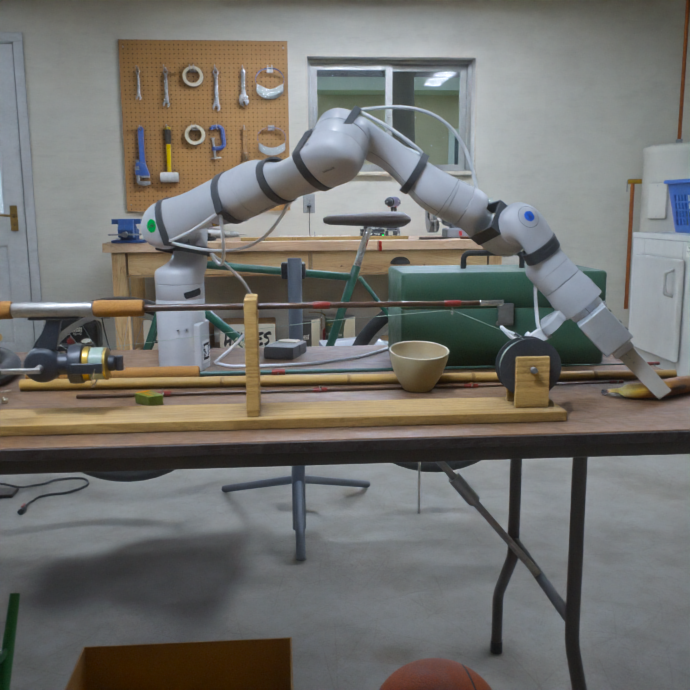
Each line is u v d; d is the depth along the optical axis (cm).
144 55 463.9
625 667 185.8
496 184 494.5
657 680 180.6
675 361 389.0
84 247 482.4
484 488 304.1
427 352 143.3
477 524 269.8
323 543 255.4
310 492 301.1
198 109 471.4
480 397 135.0
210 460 116.5
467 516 276.8
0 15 456.6
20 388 141.2
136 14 461.9
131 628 204.5
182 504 289.8
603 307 126.9
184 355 156.7
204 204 143.0
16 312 114.5
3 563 242.5
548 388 121.0
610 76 488.4
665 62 489.4
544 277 131.6
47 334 116.2
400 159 130.1
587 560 241.9
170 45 464.1
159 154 474.1
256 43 467.4
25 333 488.8
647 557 243.7
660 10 483.8
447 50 478.5
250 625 205.5
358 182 488.0
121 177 477.0
